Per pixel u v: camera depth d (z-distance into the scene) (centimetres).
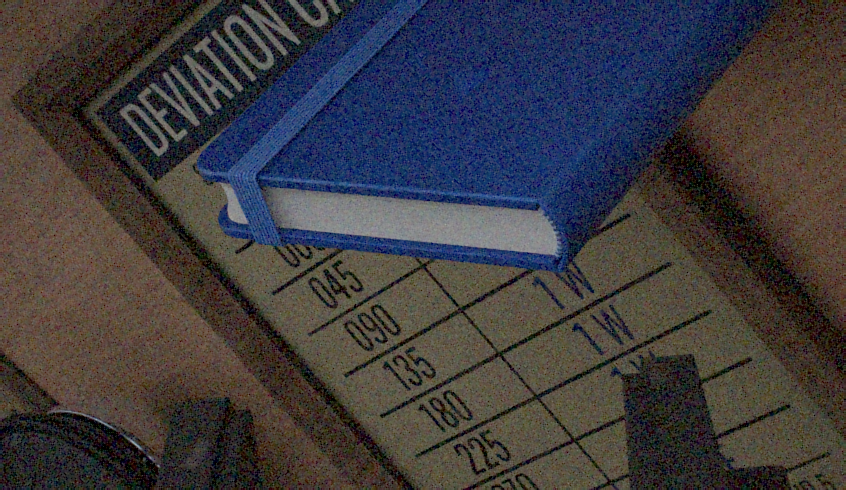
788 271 59.1
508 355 66.5
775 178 57.5
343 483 75.6
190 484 20.1
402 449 72.0
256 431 76.5
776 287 58.6
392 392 70.6
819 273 58.6
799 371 59.3
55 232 76.0
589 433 66.7
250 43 64.5
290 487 77.4
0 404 83.7
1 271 79.2
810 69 54.8
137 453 77.0
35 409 82.6
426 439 71.1
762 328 59.2
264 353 71.9
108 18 65.9
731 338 61.1
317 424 72.4
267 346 71.8
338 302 69.3
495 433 69.0
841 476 62.0
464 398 68.8
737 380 62.0
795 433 62.0
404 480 72.8
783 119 56.2
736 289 58.8
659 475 19.6
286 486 77.5
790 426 61.9
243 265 70.8
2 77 72.4
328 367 71.6
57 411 74.7
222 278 71.4
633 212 60.3
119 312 76.7
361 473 72.7
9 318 80.7
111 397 75.4
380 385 70.7
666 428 20.2
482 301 65.7
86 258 75.9
